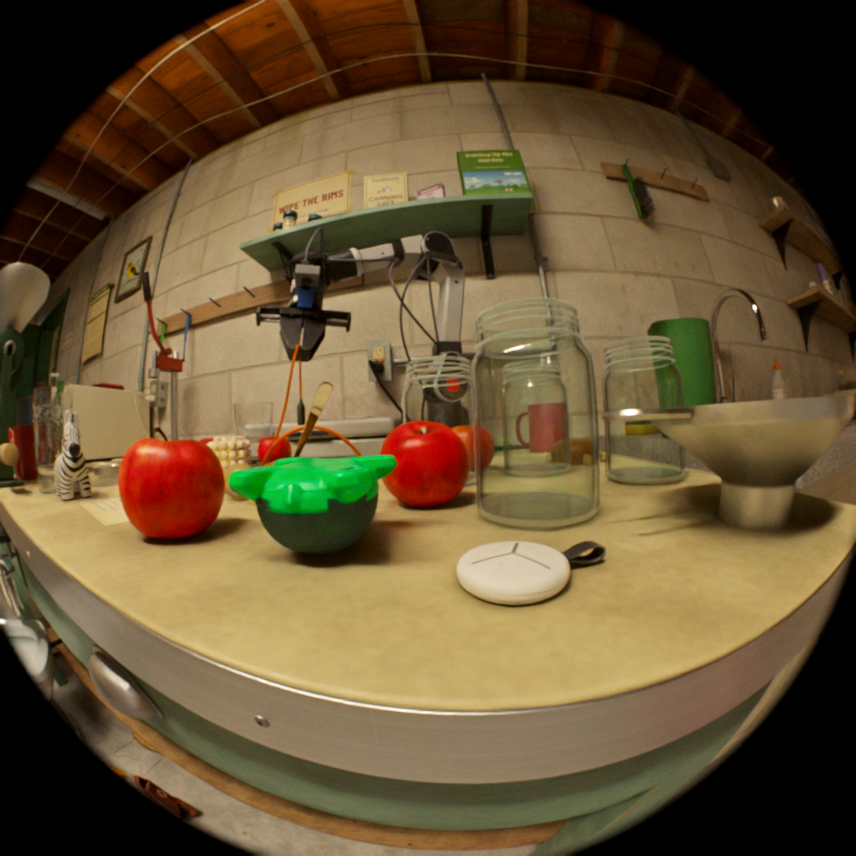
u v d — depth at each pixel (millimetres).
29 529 98
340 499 118
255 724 55
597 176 717
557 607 82
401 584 108
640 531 129
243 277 912
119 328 1049
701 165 623
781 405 60
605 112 691
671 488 197
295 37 549
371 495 137
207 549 135
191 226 973
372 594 101
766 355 616
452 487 213
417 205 641
